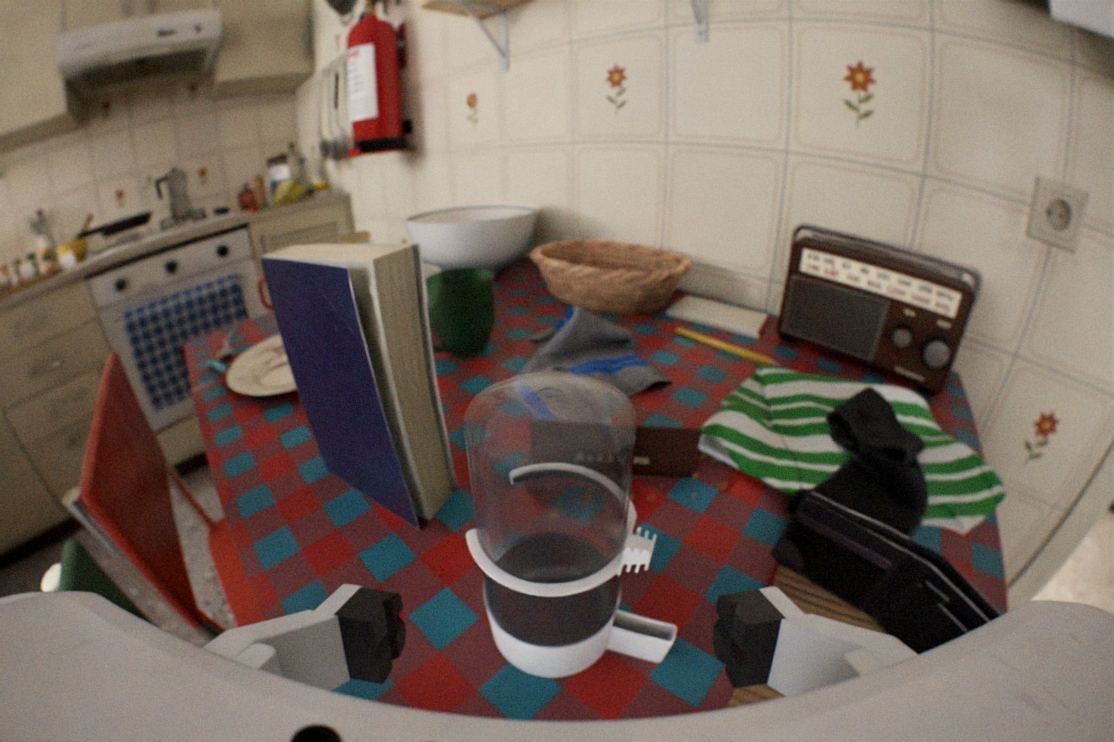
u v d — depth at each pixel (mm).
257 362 461
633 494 284
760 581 209
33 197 827
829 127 436
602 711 153
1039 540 335
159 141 1190
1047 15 153
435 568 231
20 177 753
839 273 417
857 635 54
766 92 474
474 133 899
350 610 75
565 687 165
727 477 292
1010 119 256
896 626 150
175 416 1162
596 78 645
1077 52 145
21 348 676
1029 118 235
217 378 450
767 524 247
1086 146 187
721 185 583
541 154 796
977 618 106
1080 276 244
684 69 539
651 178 660
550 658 157
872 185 427
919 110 341
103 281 866
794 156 488
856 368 430
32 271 742
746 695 148
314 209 1371
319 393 252
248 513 259
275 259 215
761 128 503
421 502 261
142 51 774
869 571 166
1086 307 246
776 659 66
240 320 1221
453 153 974
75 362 838
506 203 860
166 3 799
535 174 827
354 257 192
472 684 167
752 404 369
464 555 241
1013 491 369
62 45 533
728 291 643
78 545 147
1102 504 240
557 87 705
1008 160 278
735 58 480
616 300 573
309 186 1593
